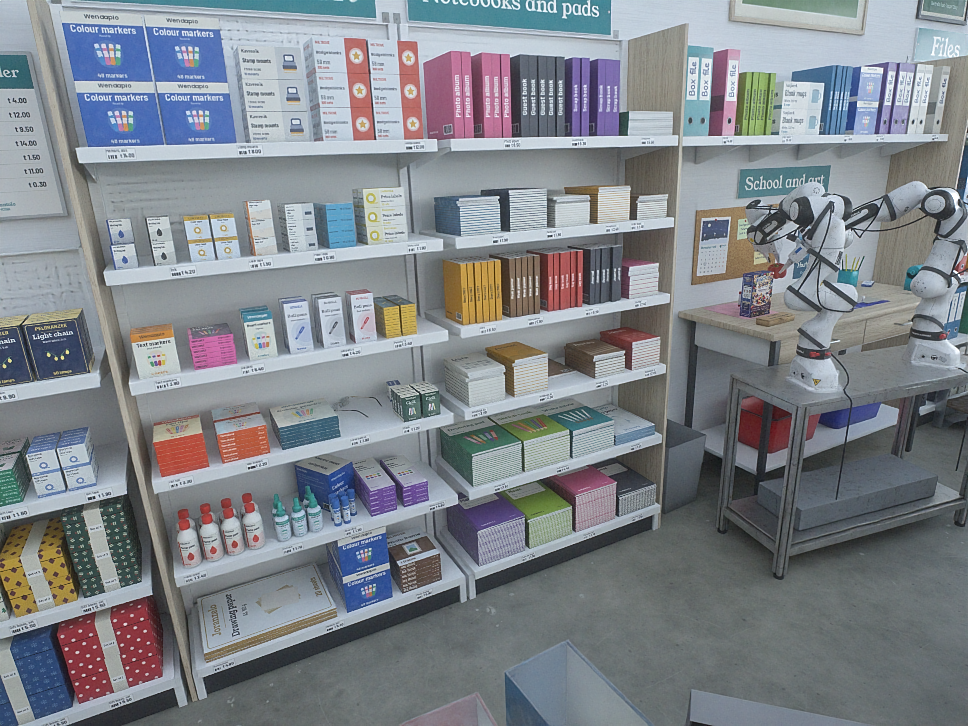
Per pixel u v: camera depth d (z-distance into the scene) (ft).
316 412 6.502
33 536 5.687
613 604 7.663
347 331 6.807
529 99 6.492
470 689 6.491
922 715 5.923
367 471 7.267
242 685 6.651
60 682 5.755
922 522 9.049
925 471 8.860
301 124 5.514
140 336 5.354
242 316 5.737
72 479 5.394
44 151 5.598
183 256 5.863
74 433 5.585
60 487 5.365
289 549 6.471
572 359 8.283
